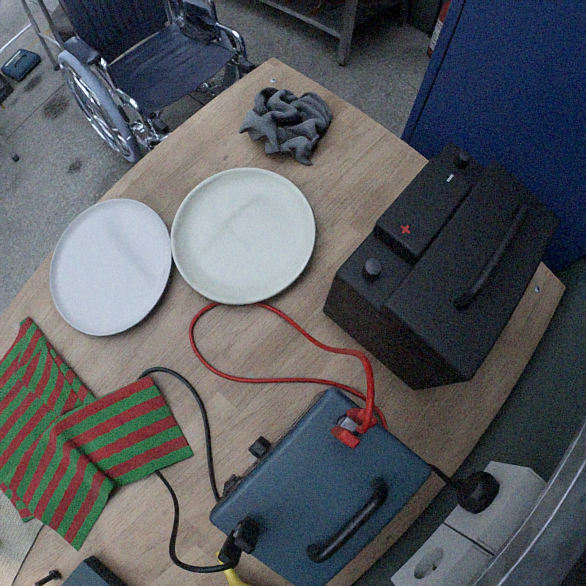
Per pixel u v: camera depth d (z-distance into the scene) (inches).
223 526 14.13
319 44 74.37
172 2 49.05
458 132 25.05
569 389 15.37
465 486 12.70
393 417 20.89
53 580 16.53
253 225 23.52
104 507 18.73
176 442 20.09
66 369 20.57
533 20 13.96
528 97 18.28
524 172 22.93
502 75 18.54
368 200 24.60
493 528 10.63
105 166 64.64
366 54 73.88
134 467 19.18
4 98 70.76
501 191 16.65
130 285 22.25
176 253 22.40
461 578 10.06
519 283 15.37
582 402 13.53
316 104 25.48
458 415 20.92
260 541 13.98
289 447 15.24
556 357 18.95
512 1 13.96
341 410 15.72
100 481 18.30
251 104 26.67
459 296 15.14
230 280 22.53
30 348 21.04
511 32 15.67
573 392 14.83
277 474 14.90
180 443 20.10
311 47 73.99
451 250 15.70
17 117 69.15
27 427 19.61
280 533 14.12
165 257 22.75
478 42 17.92
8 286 57.75
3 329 21.53
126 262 22.64
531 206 16.51
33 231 60.83
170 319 22.18
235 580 16.75
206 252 22.98
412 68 73.22
